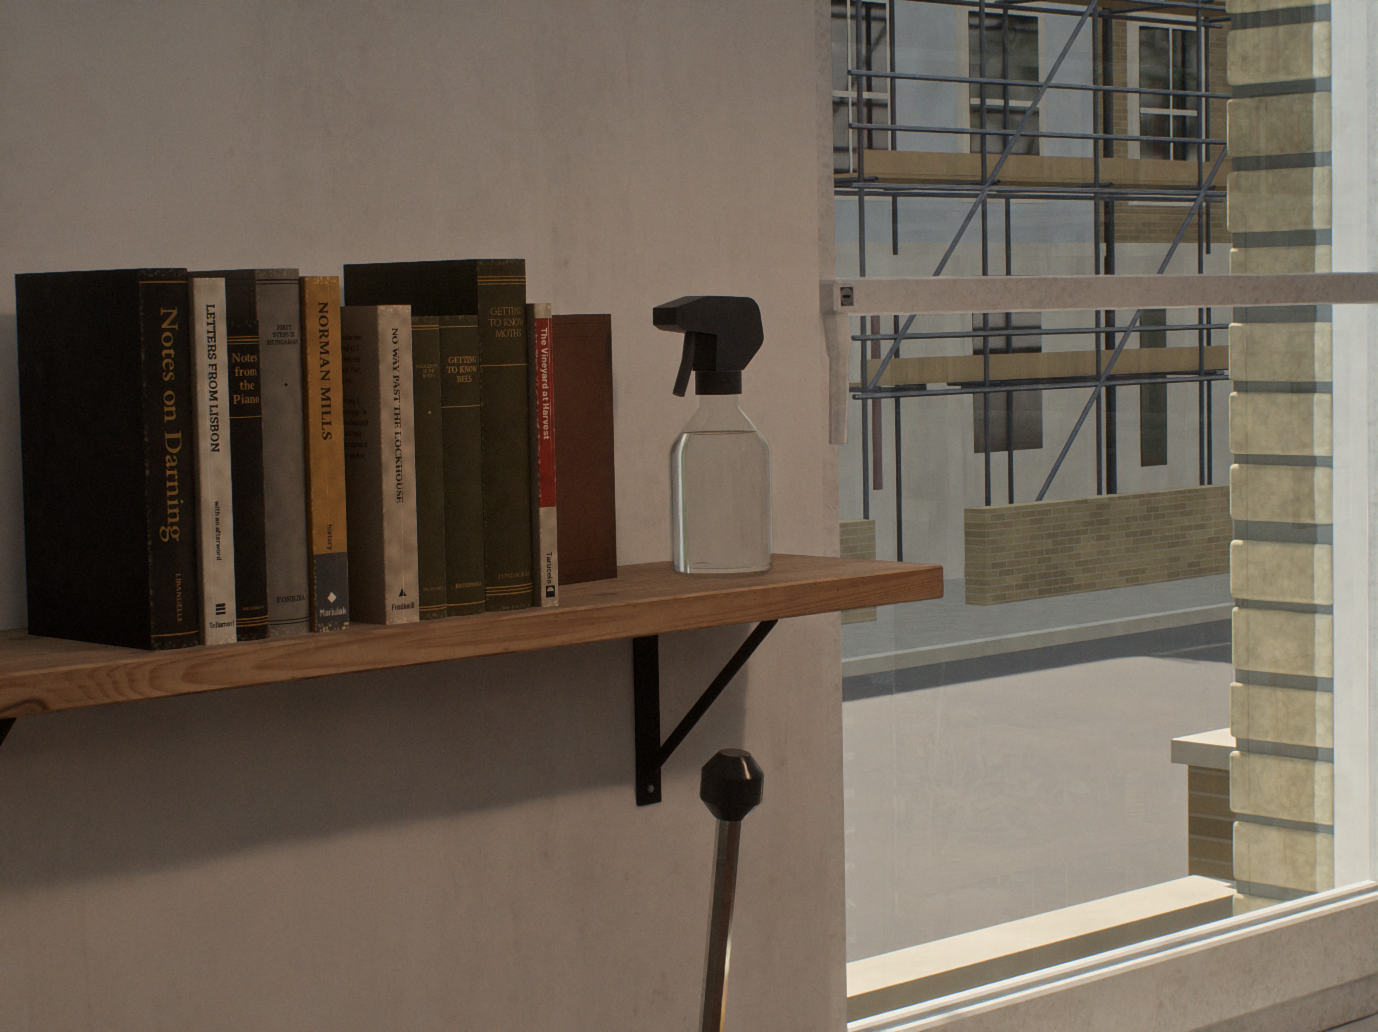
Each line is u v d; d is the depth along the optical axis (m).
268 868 1.931
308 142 1.930
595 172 2.112
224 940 1.908
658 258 2.159
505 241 2.054
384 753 1.996
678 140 2.169
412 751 2.013
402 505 1.769
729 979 2.243
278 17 1.909
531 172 2.068
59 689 1.583
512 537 1.835
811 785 2.300
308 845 1.953
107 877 1.843
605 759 2.142
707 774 1.776
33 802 1.803
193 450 1.670
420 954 2.026
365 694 1.982
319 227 1.939
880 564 2.109
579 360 2.005
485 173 2.039
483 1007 2.068
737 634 2.234
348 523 1.786
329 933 1.969
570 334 1.996
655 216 2.156
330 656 1.712
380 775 1.994
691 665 2.201
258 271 1.695
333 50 1.941
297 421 1.716
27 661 1.613
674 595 1.911
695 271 2.187
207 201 1.875
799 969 2.299
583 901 2.132
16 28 1.772
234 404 1.682
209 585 1.673
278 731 1.932
